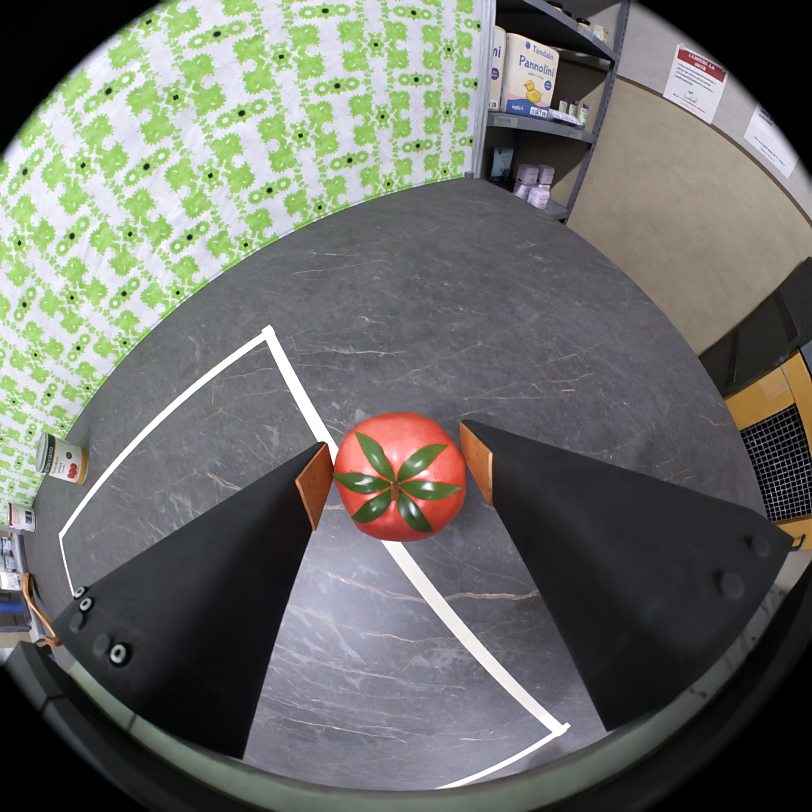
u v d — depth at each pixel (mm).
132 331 314
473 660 171
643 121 270
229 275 371
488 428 95
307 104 200
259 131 205
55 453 177
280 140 238
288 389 280
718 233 328
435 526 98
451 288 322
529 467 58
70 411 270
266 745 112
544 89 307
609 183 646
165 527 224
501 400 264
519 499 56
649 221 604
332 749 120
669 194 429
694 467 213
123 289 249
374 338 297
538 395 264
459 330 297
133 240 208
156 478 246
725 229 286
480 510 227
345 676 168
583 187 777
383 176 395
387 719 145
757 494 164
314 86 175
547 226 388
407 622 192
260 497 63
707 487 199
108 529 216
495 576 203
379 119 276
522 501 55
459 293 318
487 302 312
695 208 361
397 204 417
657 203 510
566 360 278
